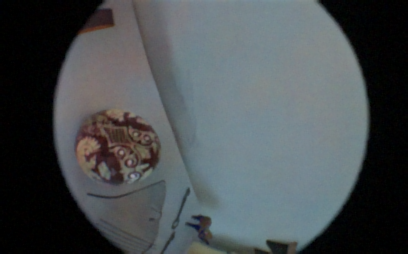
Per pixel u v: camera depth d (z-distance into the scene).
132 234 0.213
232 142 0.268
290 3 0.115
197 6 0.148
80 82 0.121
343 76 0.133
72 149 0.121
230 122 0.239
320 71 0.142
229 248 1.397
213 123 0.256
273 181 0.297
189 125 0.286
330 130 0.177
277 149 0.236
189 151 0.350
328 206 0.284
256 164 0.282
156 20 0.175
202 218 0.482
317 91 0.156
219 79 0.197
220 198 0.470
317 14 0.111
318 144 0.198
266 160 0.264
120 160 0.098
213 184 0.418
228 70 0.184
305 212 0.335
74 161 0.124
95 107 0.141
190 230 0.497
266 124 0.214
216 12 0.146
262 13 0.131
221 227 0.770
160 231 0.300
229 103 0.216
